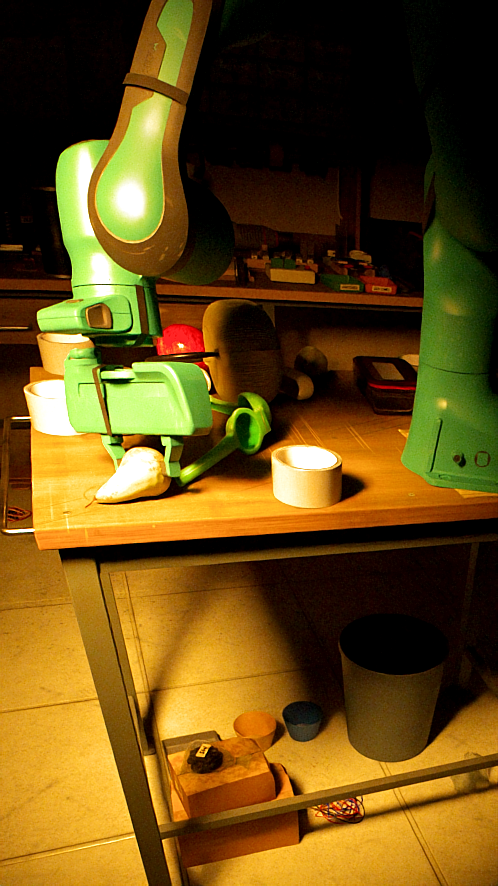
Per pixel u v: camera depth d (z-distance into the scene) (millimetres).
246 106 2209
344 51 2215
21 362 2616
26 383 2663
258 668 2045
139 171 639
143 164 639
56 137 2259
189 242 686
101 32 2129
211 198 736
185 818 1444
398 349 3132
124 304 763
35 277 1920
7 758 1667
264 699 1945
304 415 1187
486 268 939
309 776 1746
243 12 636
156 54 614
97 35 2130
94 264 747
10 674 1891
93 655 940
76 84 2192
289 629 2214
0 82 2106
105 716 1006
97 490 887
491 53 749
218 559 934
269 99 2220
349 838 1614
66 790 1617
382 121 2591
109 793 1626
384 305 2355
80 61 2157
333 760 1799
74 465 933
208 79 2130
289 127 2287
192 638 2114
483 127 771
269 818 1495
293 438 1103
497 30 749
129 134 635
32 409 983
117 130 637
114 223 654
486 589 2561
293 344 2950
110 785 1645
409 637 1827
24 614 2099
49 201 1831
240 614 2242
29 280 1897
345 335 3009
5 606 2117
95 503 860
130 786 1102
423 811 1706
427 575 2584
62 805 1583
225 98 2175
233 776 1427
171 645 2076
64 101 2207
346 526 949
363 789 1500
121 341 788
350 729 1804
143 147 636
